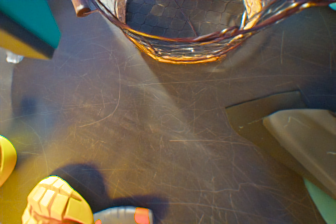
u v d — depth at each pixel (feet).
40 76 1.625
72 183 1.265
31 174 1.357
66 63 1.601
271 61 1.209
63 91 1.517
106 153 1.273
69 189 1.151
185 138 1.182
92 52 1.570
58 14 1.817
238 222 1.033
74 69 1.560
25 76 1.667
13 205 1.324
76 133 1.373
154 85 1.344
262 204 1.034
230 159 1.097
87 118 1.390
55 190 1.171
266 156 1.074
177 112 1.245
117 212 1.099
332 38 1.197
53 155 1.362
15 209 1.313
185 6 1.493
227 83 1.227
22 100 1.590
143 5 1.598
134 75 1.408
